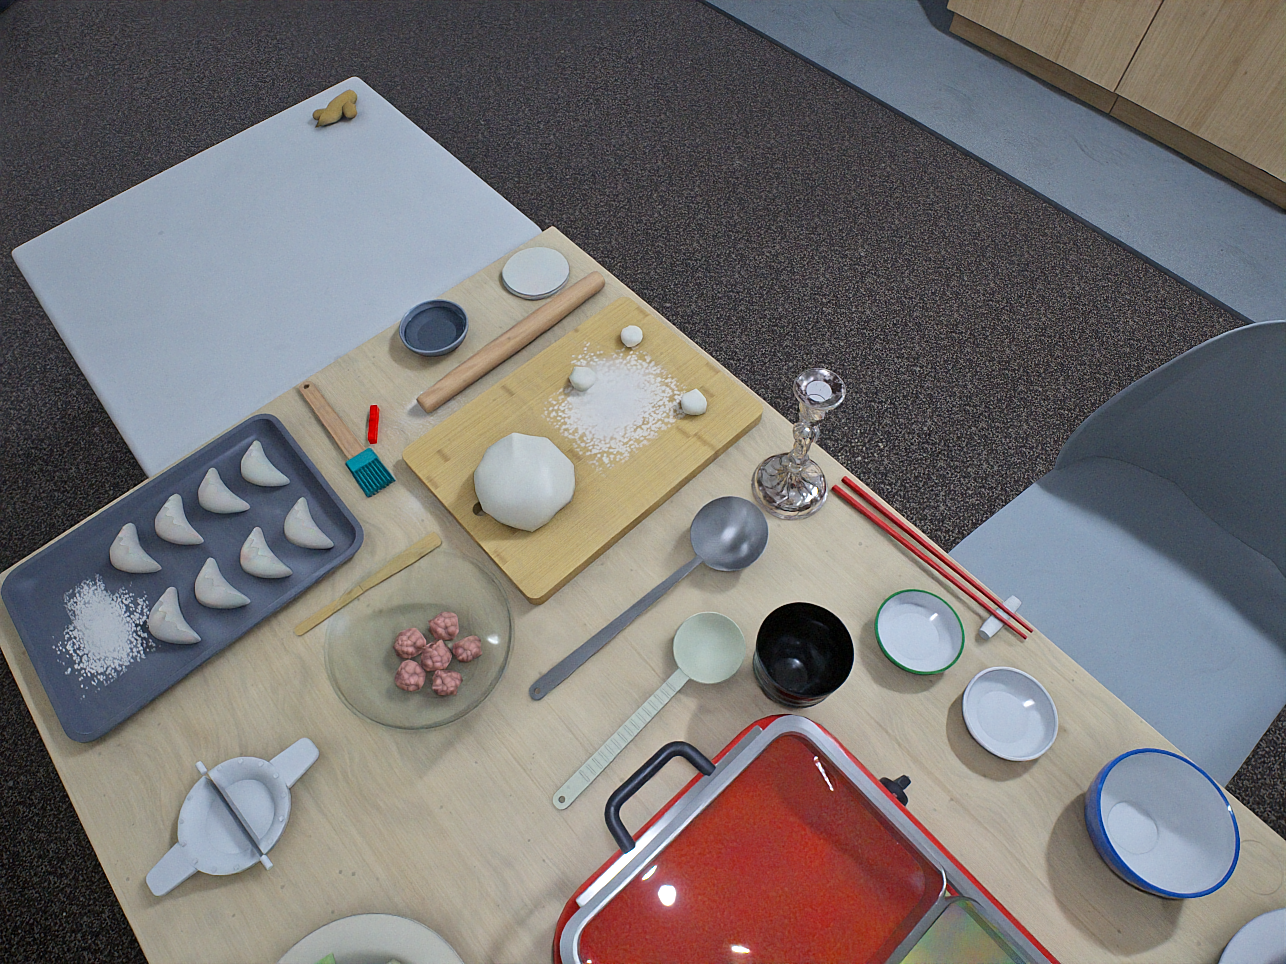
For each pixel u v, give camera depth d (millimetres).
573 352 919
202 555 817
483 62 2498
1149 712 1002
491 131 2318
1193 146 2171
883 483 1685
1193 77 2012
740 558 794
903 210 2107
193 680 752
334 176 1149
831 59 2462
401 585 797
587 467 839
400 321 976
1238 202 2101
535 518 782
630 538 818
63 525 1682
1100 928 628
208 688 748
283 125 1215
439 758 711
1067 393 1792
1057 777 688
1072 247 2025
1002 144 2238
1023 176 2167
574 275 1008
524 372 906
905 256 2020
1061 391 1795
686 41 2529
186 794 699
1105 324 1892
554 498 782
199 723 731
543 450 789
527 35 2569
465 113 2366
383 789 698
